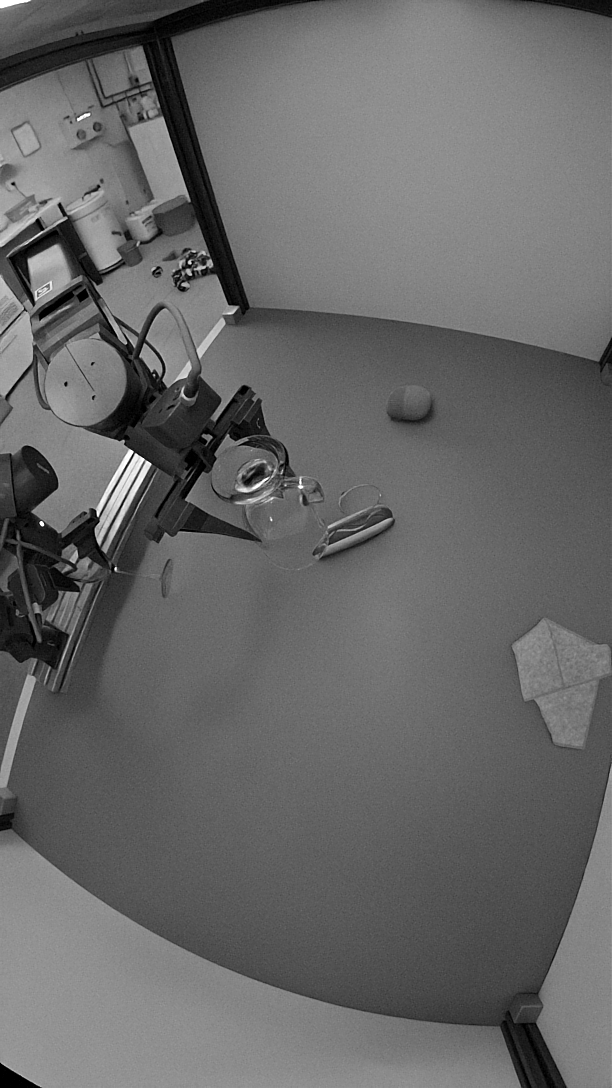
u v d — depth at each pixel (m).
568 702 0.495
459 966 0.302
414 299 0.835
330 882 0.385
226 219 0.727
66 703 0.502
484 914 0.347
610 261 0.604
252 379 0.828
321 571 0.616
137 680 0.530
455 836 0.415
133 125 2.337
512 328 0.829
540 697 0.501
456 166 0.539
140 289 2.581
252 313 0.951
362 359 0.840
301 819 0.434
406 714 0.508
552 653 0.526
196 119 0.509
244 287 0.906
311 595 0.598
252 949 0.319
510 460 0.702
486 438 0.727
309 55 0.393
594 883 0.329
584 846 0.385
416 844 0.412
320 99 0.467
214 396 0.250
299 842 0.416
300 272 0.834
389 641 0.560
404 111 0.467
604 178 0.471
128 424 0.274
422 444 0.725
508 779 0.451
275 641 0.564
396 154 0.543
